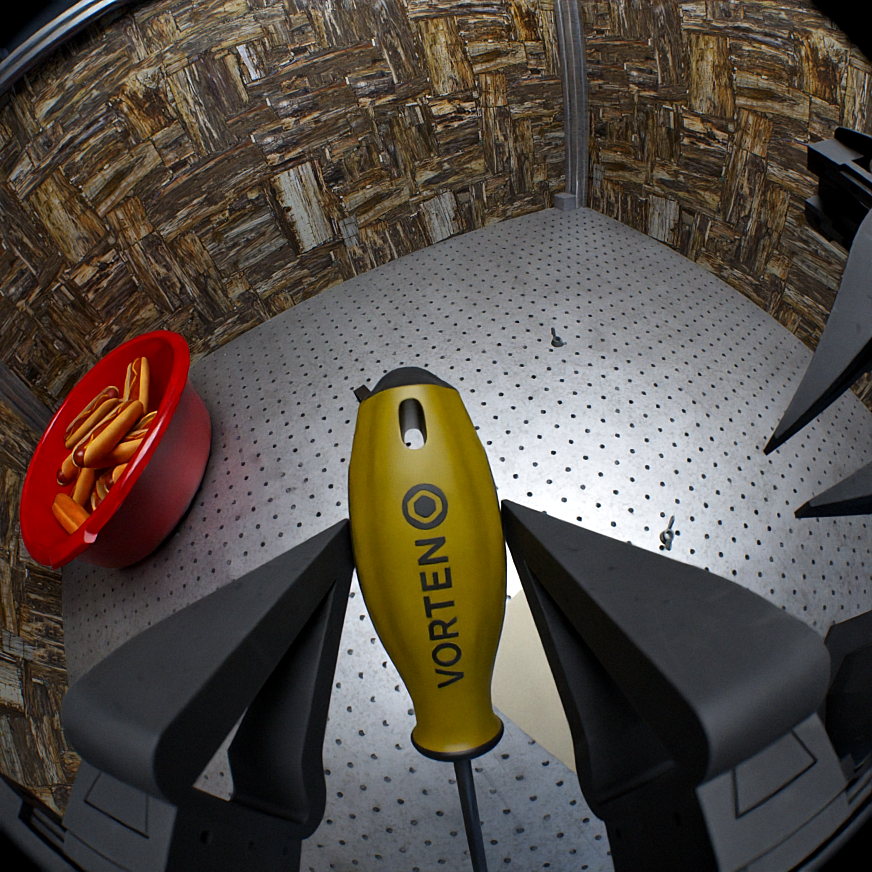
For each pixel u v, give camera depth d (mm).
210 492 440
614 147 556
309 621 72
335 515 393
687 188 475
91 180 296
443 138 536
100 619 348
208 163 394
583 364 455
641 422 391
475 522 79
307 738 52
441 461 80
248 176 444
